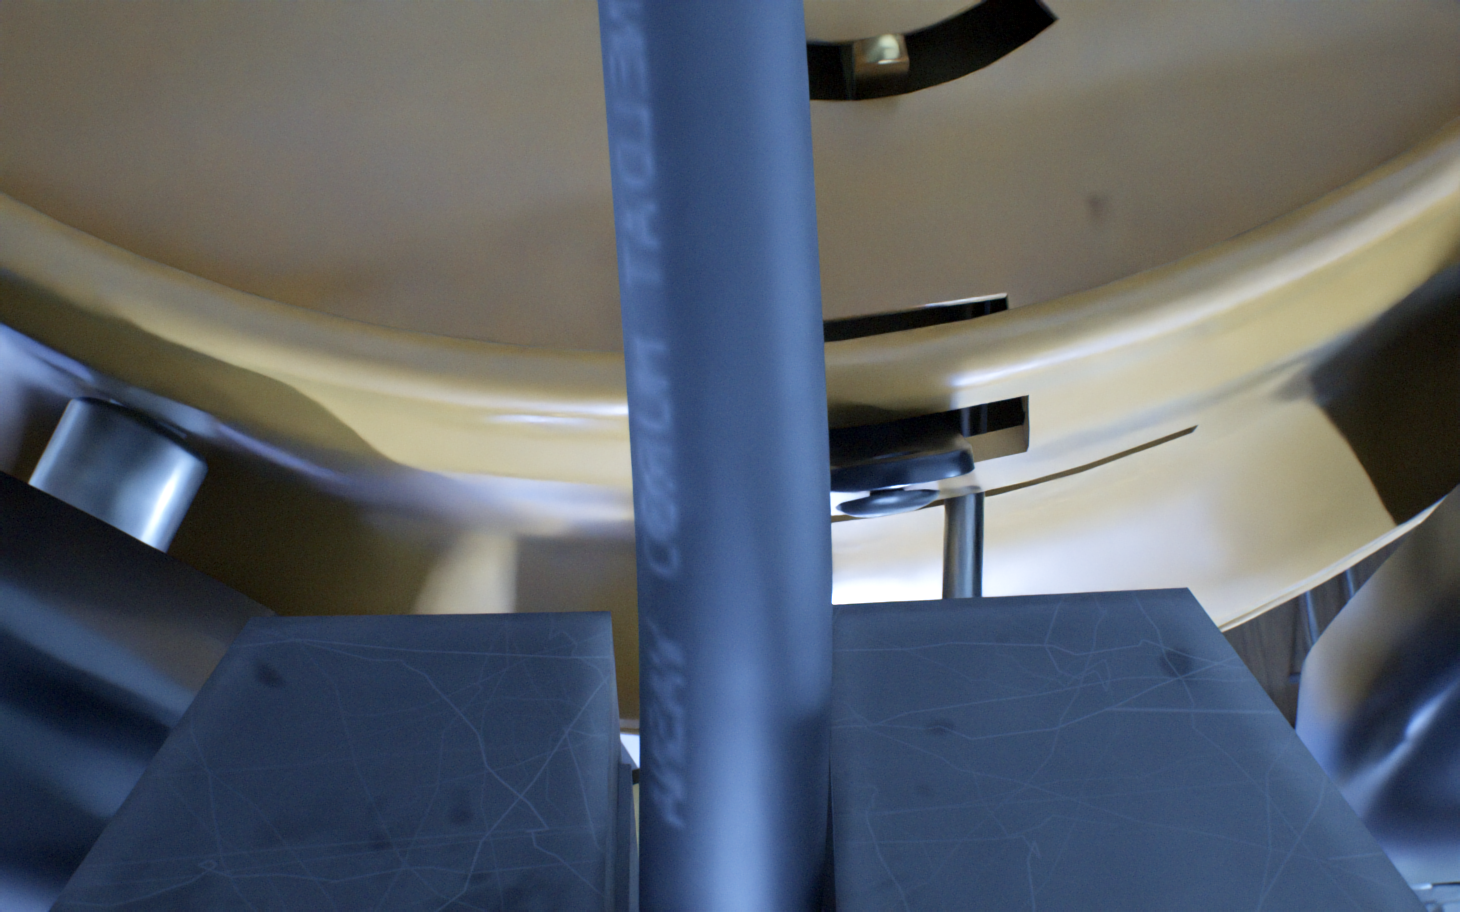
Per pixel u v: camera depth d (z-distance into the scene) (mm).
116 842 84
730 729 80
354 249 136
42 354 144
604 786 85
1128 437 143
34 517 131
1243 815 84
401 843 84
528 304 136
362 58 137
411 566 164
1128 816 84
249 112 137
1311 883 82
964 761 86
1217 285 127
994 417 166
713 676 79
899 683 88
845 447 130
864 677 88
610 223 136
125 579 131
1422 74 136
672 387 77
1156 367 132
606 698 88
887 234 136
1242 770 85
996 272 135
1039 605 90
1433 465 167
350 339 127
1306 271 127
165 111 137
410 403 129
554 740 87
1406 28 136
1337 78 136
